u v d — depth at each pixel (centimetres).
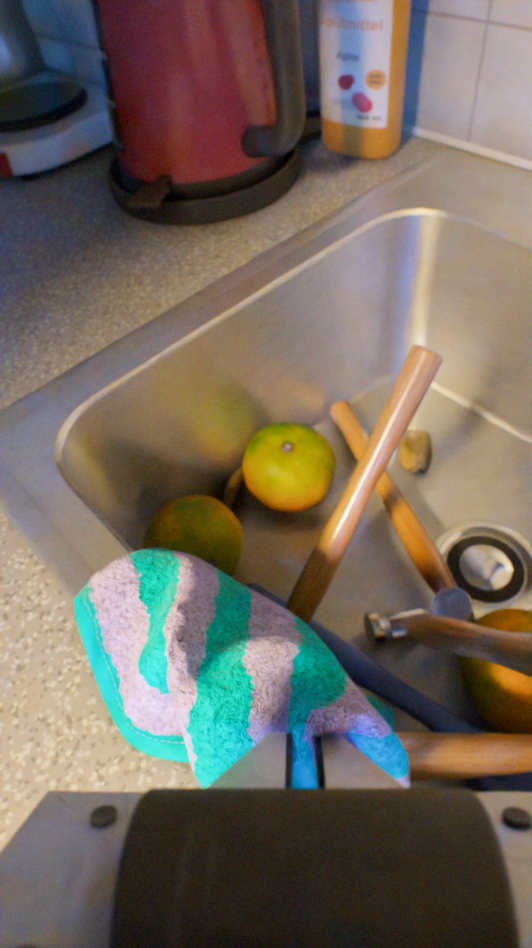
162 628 23.6
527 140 49.9
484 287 48.6
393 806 10.4
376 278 51.7
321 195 51.5
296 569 47.8
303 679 22.2
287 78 40.1
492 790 32.0
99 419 38.8
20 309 45.1
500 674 34.3
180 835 10.0
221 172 48.1
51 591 29.4
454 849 9.6
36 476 34.0
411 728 39.5
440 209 47.8
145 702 23.9
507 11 45.0
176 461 46.2
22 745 24.9
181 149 46.4
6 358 41.5
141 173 49.2
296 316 47.1
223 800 10.7
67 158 59.2
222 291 43.5
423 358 36.4
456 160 52.7
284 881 9.4
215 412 46.4
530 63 46.1
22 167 58.1
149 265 47.2
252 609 29.0
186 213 49.3
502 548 47.1
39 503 32.7
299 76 40.3
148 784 23.5
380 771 17.4
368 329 55.0
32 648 27.6
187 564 28.1
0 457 35.2
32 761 24.4
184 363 41.5
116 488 42.4
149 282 45.6
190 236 49.3
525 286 45.7
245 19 42.5
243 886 9.3
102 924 9.8
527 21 44.4
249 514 51.6
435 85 53.1
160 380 40.8
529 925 9.6
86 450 38.6
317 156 56.4
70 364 40.4
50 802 13.5
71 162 61.2
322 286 47.4
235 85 44.4
